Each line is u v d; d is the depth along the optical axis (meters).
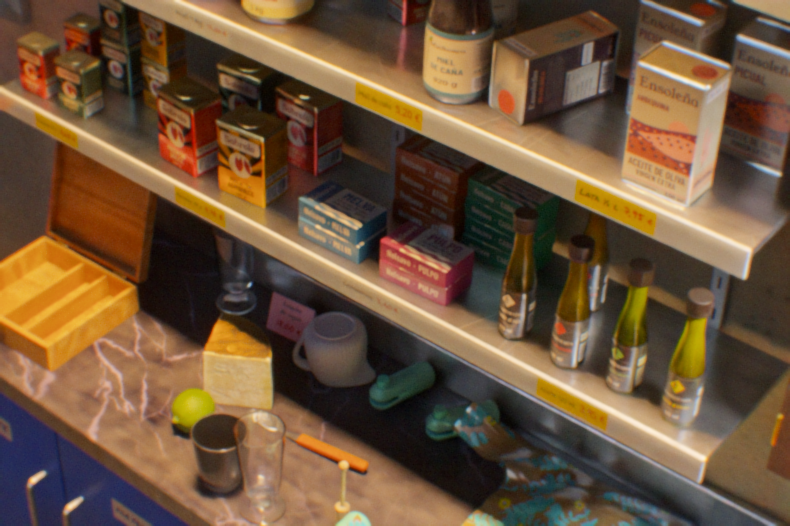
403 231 1.940
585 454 2.155
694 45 1.626
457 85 1.714
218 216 2.084
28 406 2.251
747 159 1.651
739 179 1.624
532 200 1.907
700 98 1.497
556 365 1.818
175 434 2.182
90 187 2.427
